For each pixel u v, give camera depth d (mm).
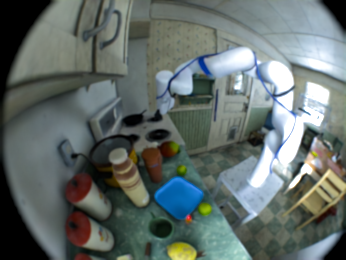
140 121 1091
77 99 362
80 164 346
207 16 943
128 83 1121
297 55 1214
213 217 332
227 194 1262
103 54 153
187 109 1550
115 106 868
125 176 259
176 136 899
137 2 405
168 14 815
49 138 162
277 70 211
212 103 1674
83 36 63
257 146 2270
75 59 68
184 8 808
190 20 923
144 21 547
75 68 74
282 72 205
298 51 1028
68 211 147
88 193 206
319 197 409
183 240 248
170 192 441
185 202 398
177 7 778
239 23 1067
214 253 194
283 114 273
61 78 62
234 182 494
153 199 401
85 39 70
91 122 485
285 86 228
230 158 1938
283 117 267
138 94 1234
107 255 120
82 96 411
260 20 777
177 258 156
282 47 1304
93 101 556
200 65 355
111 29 163
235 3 596
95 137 533
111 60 210
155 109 1408
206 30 1068
